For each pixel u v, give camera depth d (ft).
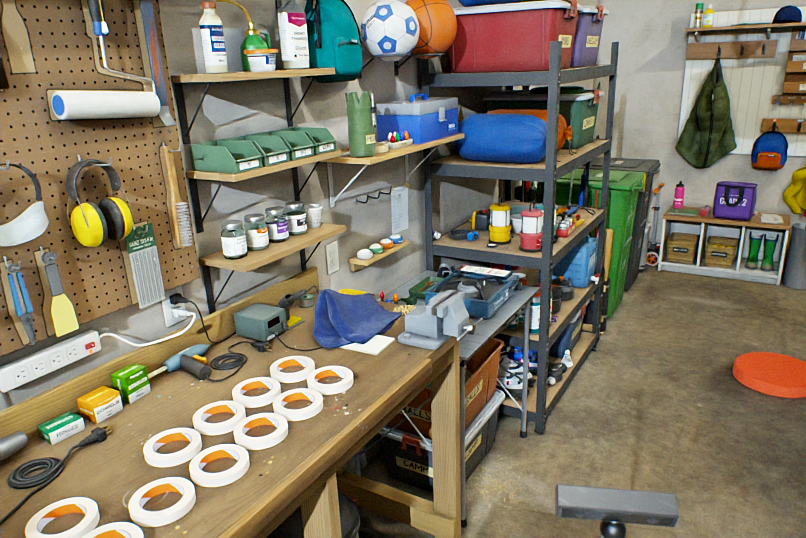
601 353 11.977
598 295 11.812
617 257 12.920
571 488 2.213
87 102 4.325
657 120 16.419
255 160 5.469
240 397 4.841
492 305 7.729
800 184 14.959
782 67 14.650
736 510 7.795
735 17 14.823
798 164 15.112
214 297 6.060
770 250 15.310
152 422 4.657
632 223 13.511
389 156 6.999
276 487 3.893
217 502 3.777
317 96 6.985
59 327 4.474
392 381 5.113
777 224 14.620
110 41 4.616
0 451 4.126
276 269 6.788
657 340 12.421
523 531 7.587
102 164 4.394
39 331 4.453
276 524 4.125
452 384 6.416
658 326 13.046
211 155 5.383
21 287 4.209
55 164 4.387
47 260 4.342
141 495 3.772
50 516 3.670
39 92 4.226
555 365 10.725
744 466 8.604
